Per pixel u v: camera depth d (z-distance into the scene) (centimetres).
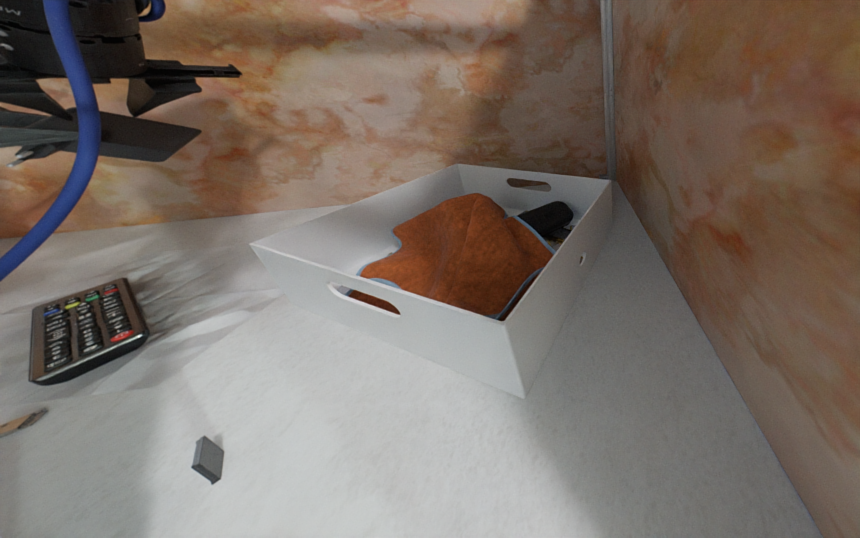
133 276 33.4
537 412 19.2
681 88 24.4
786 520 14.4
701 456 16.9
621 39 43.6
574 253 27.5
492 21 46.0
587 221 30.7
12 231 42.1
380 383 21.2
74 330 24.6
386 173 51.4
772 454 16.9
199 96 41.1
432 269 30.1
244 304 28.9
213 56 39.7
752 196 16.5
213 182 45.7
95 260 36.6
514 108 52.2
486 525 14.4
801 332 13.9
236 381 21.5
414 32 44.1
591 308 27.8
